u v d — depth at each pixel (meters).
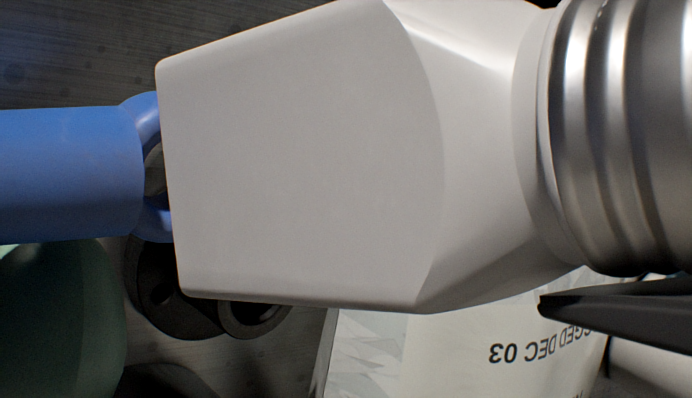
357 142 0.100
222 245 0.123
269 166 0.113
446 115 0.090
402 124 0.094
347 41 0.099
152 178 0.277
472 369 0.319
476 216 0.091
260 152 0.114
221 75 0.118
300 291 0.111
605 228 0.085
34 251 0.215
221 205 0.122
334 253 0.105
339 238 0.104
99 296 0.223
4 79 0.228
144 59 0.260
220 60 0.118
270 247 0.115
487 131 0.089
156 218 0.207
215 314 0.263
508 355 0.325
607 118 0.079
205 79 0.121
